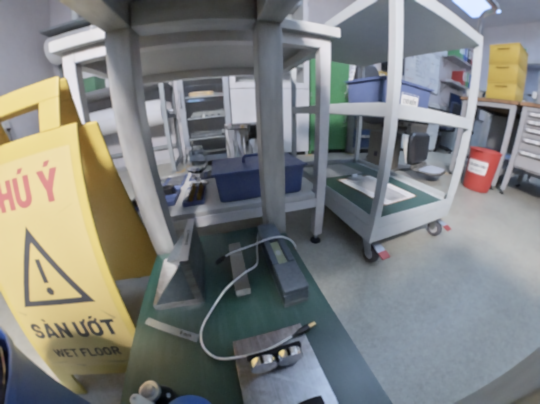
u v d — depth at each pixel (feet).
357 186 2.834
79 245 0.695
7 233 0.528
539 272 1.500
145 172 1.091
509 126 3.416
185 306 0.946
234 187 1.987
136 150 1.019
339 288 1.842
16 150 0.509
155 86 5.281
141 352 0.674
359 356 0.700
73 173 0.647
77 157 0.644
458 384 0.849
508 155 12.196
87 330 0.741
